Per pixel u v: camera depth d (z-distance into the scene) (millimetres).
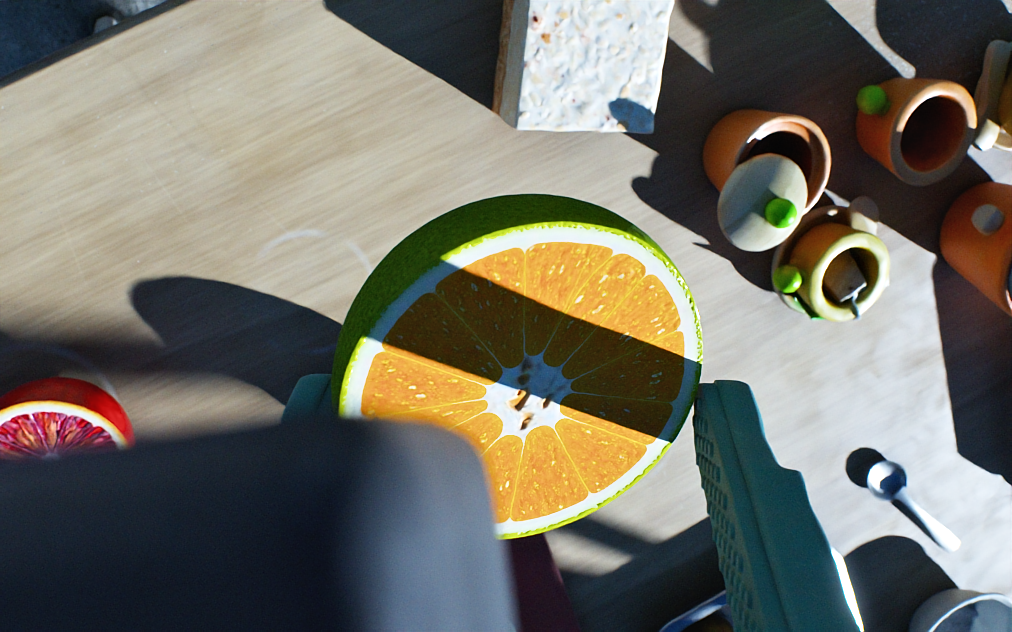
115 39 419
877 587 717
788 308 585
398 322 175
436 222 181
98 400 441
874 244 536
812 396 620
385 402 184
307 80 449
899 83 520
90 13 1054
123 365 480
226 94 441
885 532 694
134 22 419
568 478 207
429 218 495
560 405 196
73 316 463
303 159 464
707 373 588
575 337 188
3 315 453
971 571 743
